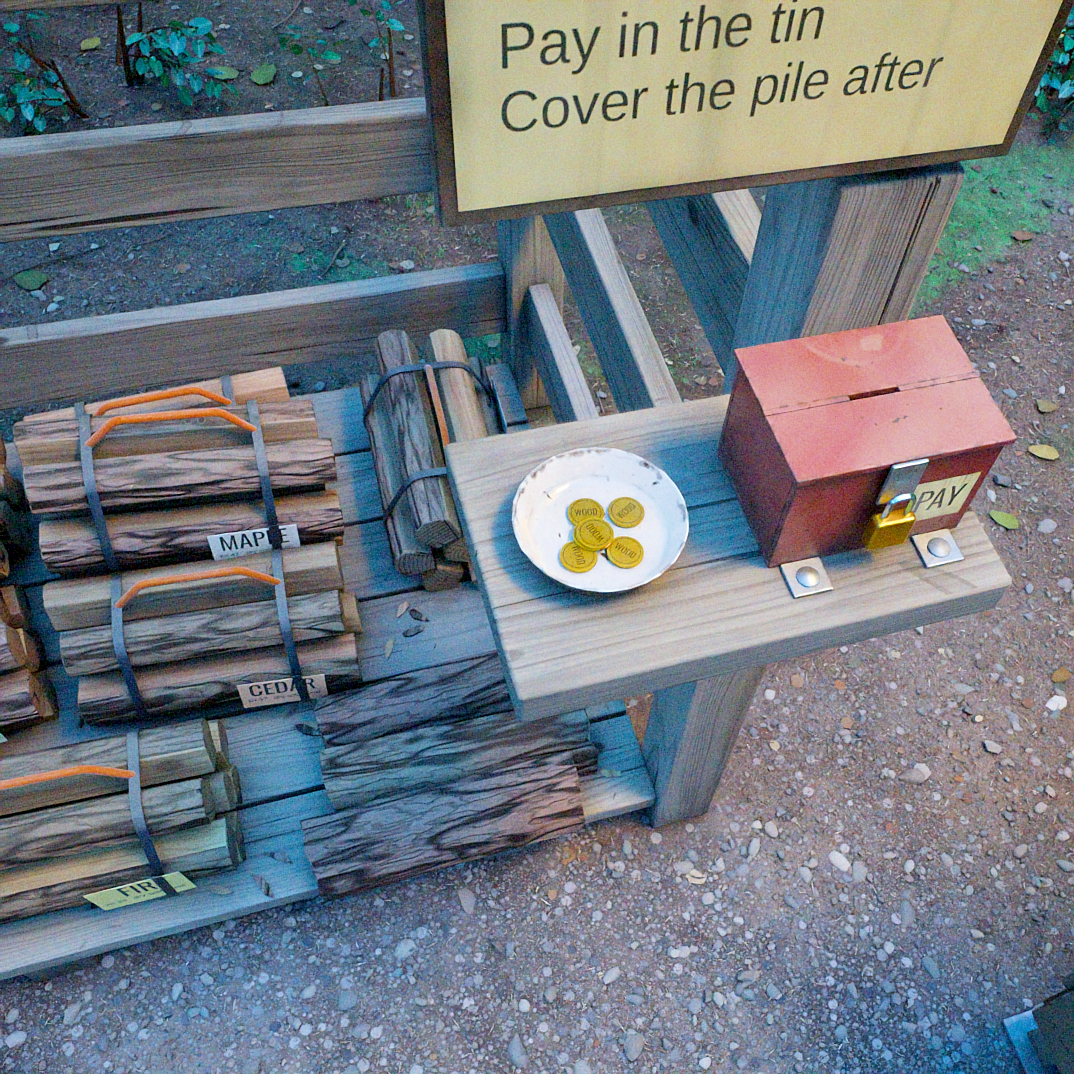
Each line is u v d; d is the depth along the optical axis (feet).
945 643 5.723
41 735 4.610
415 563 4.894
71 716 4.666
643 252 6.992
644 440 2.327
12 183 4.271
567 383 5.109
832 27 1.698
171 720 4.702
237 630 4.316
